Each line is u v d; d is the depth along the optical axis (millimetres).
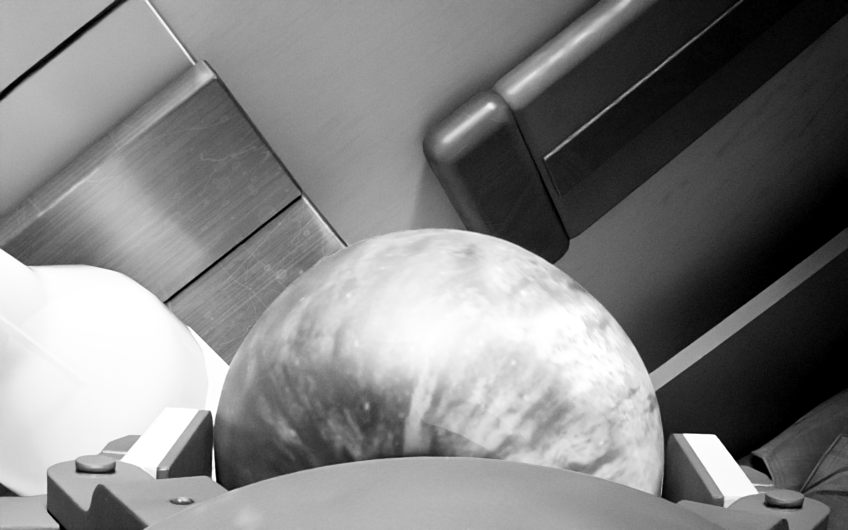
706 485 178
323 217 672
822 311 974
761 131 901
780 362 997
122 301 480
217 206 655
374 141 716
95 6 565
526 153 745
